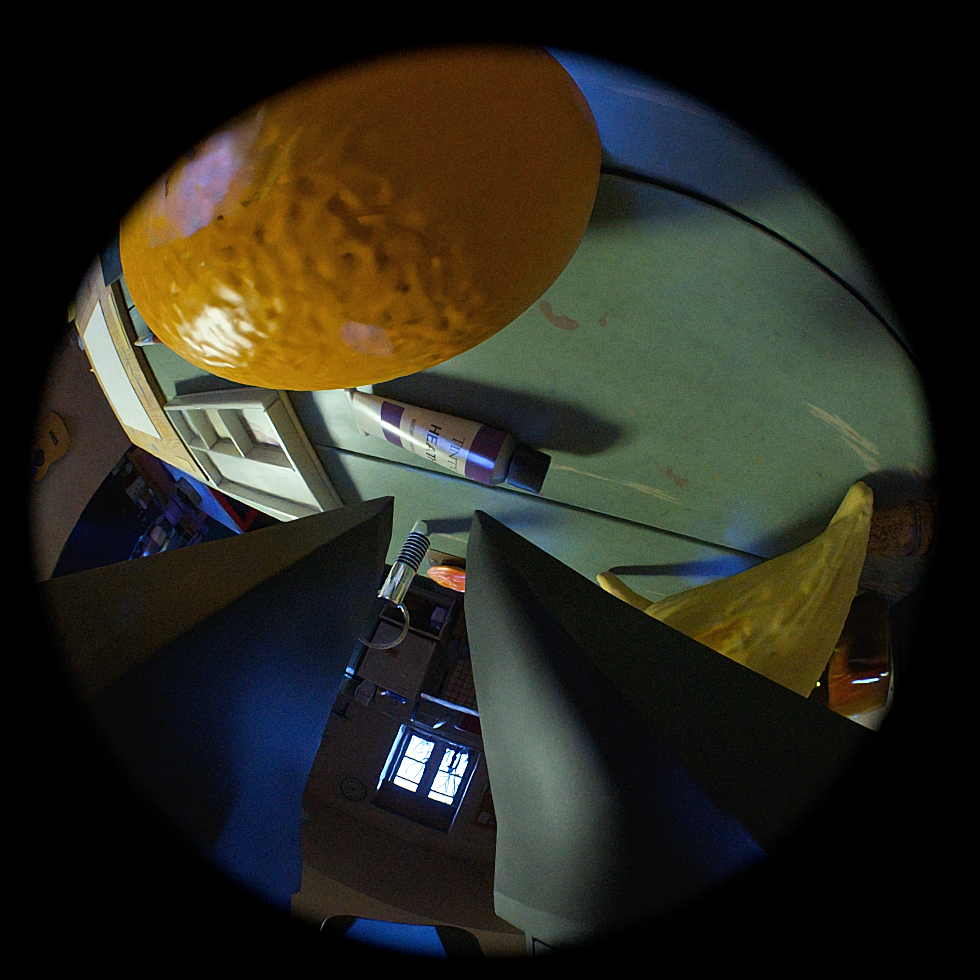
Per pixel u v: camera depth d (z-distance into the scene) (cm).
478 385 10.2
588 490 12.2
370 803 173.5
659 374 7.8
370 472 16.0
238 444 15.8
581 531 14.2
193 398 14.9
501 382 9.9
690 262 5.2
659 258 5.4
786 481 8.1
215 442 18.4
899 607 7.1
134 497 81.9
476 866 132.9
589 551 15.1
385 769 201.9
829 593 5.4
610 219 5.2
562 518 13.9
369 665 213.8
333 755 198.1
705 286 5.4
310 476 16.0
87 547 193.5
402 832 157.2
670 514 11.5
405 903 64.3
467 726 196.2
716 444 8.6
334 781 181.7
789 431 6.9
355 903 53.1
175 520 89.7
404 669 213.7
